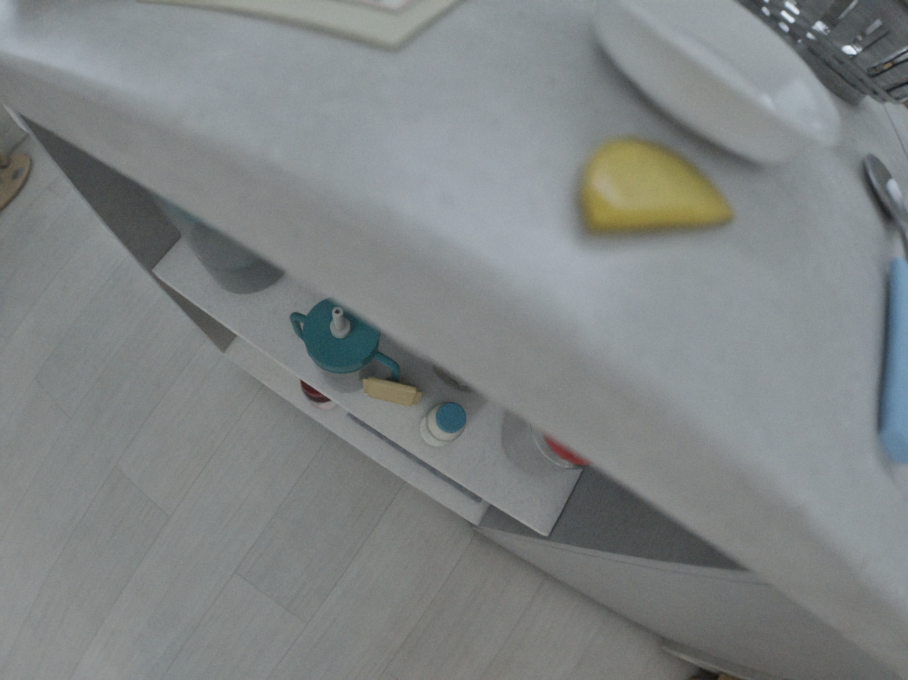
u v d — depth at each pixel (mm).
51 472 854
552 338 72
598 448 97
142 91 86
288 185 80
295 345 479
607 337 69
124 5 105
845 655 153
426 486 746
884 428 61
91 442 884
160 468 876
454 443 451
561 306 70
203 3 98
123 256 1041
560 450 327
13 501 821
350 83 86
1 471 841
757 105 59
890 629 58
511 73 90
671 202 72
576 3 109
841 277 78
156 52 92
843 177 95
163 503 852
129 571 799
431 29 96
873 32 109
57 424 891
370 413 458
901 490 59
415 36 94
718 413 65
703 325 70
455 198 76
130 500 849
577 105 88
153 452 886
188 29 96
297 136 80
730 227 79
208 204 112
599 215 70
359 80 87
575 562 446
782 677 408
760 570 93
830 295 76
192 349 965
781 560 79
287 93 85
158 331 976
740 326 71
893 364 64
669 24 97
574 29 101
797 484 61
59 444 877
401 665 768
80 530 817
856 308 76
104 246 1051
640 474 94
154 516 842
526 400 99
